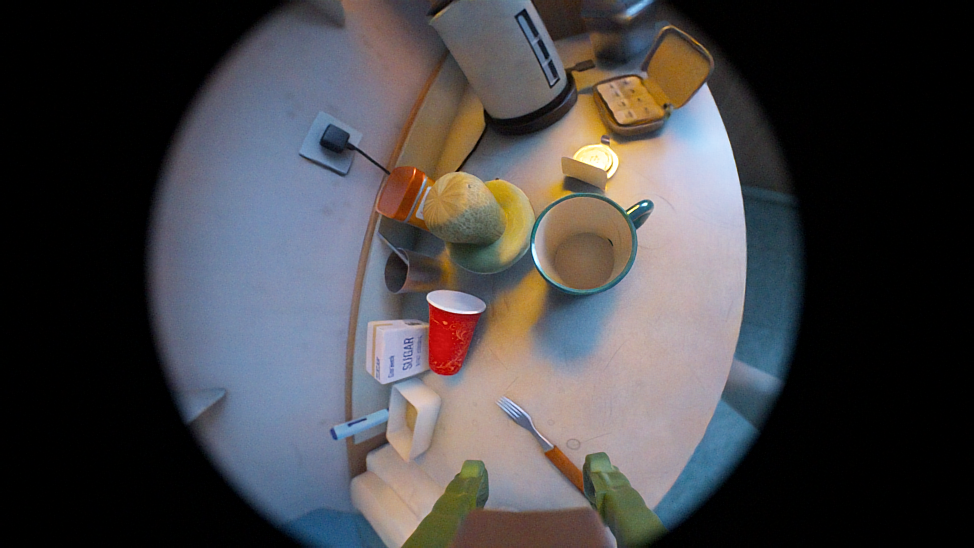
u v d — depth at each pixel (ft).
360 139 0.844
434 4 0.366
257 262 0.573
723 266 0.357
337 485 0.828
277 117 0.496
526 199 0.684
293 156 0.615
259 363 0.573
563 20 0.822
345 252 0.941
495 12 0.354
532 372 0.686
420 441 0.812
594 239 0.624
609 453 0.441
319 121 0.641
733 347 0.297
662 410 0.390
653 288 0.497
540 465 0.562
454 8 0.338
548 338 0.680
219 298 0.437
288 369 0.695
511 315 0.784
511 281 0.811
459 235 0.558
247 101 0.365
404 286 0.792
